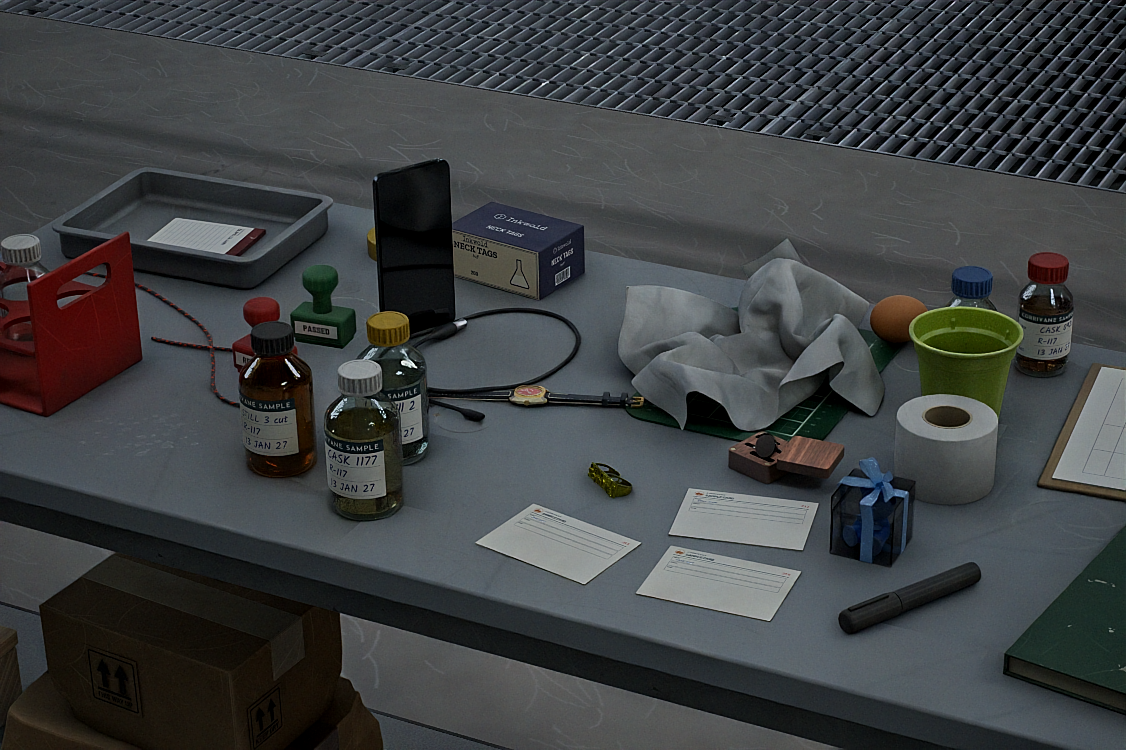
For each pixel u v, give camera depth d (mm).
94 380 2112
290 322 2184
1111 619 1725
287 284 2303
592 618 1772
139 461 1997
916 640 1738
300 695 2186
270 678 2135
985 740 1649
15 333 2207
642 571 1829
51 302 2039
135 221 2433
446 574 1830
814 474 1918
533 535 1877
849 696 1686
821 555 1845
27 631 3354
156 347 2187
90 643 2162
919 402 1941
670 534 1875
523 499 1930
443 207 2163
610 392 2092
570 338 2188
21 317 2104
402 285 2170
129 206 2461
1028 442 1999
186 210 2456
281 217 2429
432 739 3111
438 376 2125
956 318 2035
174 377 2133
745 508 1908
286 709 2169
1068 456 1965
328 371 2138
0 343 2060
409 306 2183
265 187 2428
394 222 2139
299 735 2196
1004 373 1985
